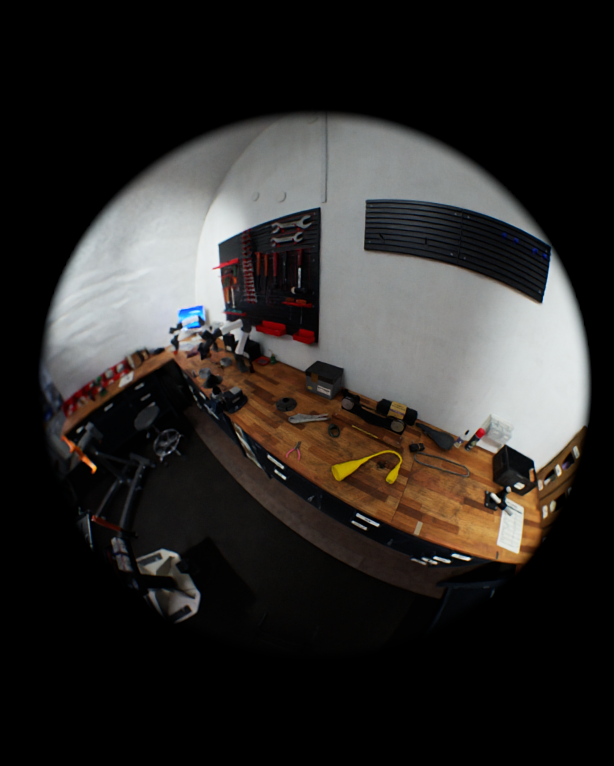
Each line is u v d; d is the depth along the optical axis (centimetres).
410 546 63.8
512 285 34.3
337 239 74.6
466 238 37.9
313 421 99.8
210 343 117.1
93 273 55.6
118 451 135.2
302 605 58.5
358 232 66.6
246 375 137.2
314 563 87.4
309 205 68.4
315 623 45.7
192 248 142.3
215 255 137.1
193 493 123.4
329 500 84.2
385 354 96.6
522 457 50.5
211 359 161.5
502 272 35.0
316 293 98.9
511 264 30.0
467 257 42.5
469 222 32.5
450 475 65.9
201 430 188.0
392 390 105.2
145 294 135.2
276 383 128.8
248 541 98.0
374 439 89.0
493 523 38.1
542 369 37.5
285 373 139.7
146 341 173.3
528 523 26.6
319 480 71.0
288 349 144.4
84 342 85.5
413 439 87.2
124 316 124.9
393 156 29.1
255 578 73.4
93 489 78.1
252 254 105.9
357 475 72.6
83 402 91.4
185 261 150.6
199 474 141.1
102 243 43.2
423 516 52.6
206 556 79.5
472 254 40.3
